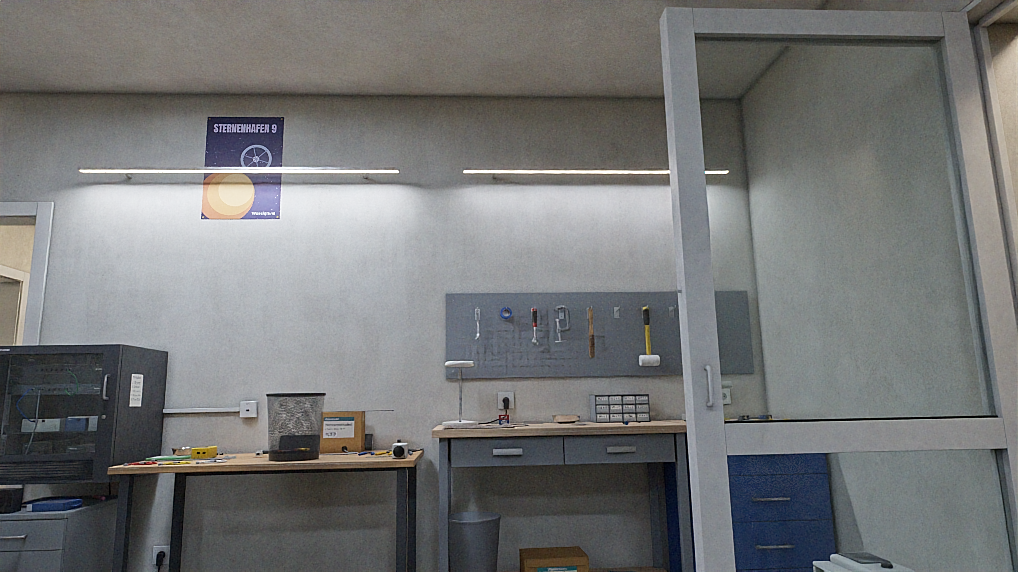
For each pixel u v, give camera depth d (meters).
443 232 3.558
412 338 3.446
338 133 3.625
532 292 3.527
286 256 3.486
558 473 3.366
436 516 3.294
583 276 3.559
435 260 3.528
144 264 3.435
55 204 3.465
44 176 3.488
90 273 3.411
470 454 2.816
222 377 3.355
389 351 3.427
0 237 4.950
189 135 3.574
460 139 3.660
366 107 3.662
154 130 3.568
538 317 3.488
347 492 3.290
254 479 3.276
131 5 2.811
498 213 3.595
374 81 3.516
